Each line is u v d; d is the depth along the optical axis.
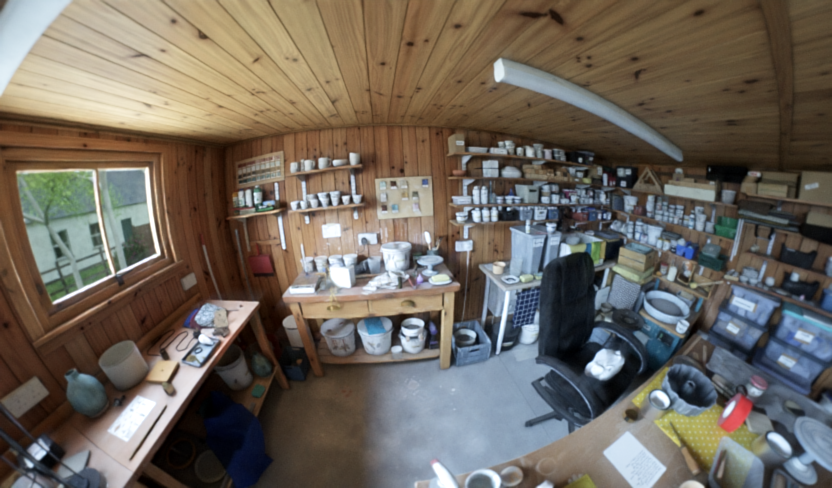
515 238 1.978
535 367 1.615
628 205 1.780
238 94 0.748
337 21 0.410
